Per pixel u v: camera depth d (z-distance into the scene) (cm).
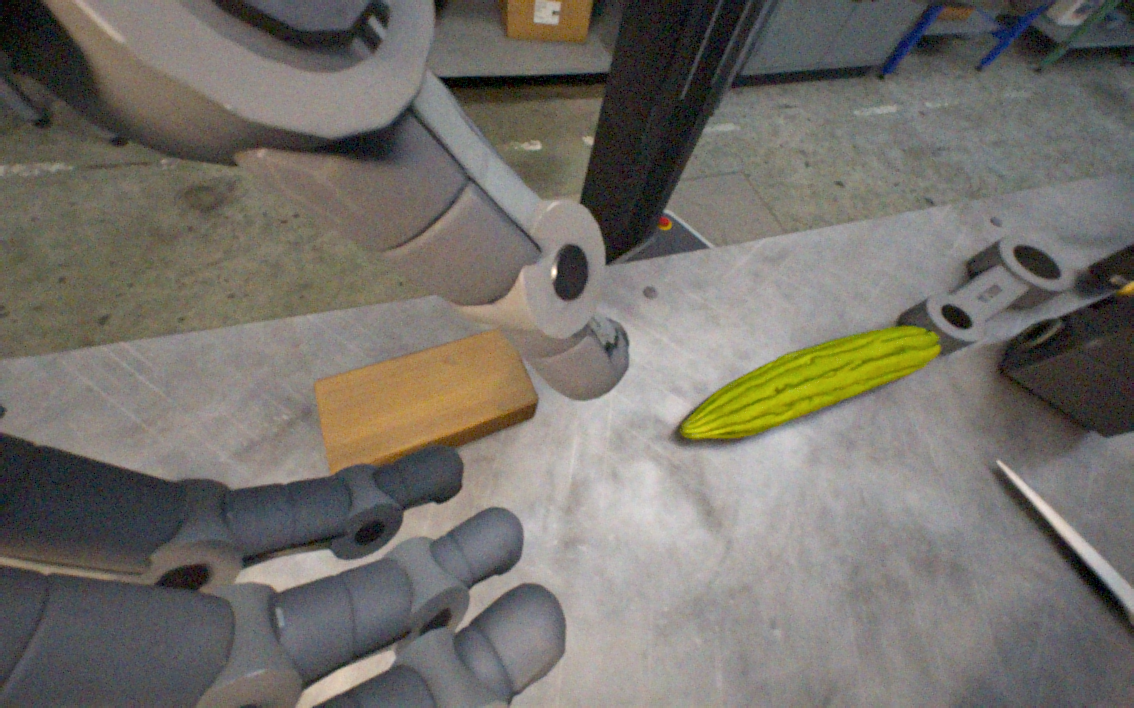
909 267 33.6
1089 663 21.2
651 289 28.8
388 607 7.4
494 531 9.2
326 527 8.3
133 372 21.3
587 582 19.6
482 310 5.5
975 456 26.0
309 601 6.8
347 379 19.6
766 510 22.5
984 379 29.1
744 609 20.0
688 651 18.9
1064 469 26.5
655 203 97.9
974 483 25.1
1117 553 24.3
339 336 23.8
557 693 17.5
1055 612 22.2
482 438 22.1
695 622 19.5
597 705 17.5
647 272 29.6
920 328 26.6
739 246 32.3
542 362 6.3
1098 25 268.5
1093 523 25.0
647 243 113.7
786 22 186.0
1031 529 24.2
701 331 27.7
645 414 24.2
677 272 30.0
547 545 20.0
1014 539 23.8
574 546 20.2
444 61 155.0
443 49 158.4
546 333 5.1
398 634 7.4
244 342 22.8
